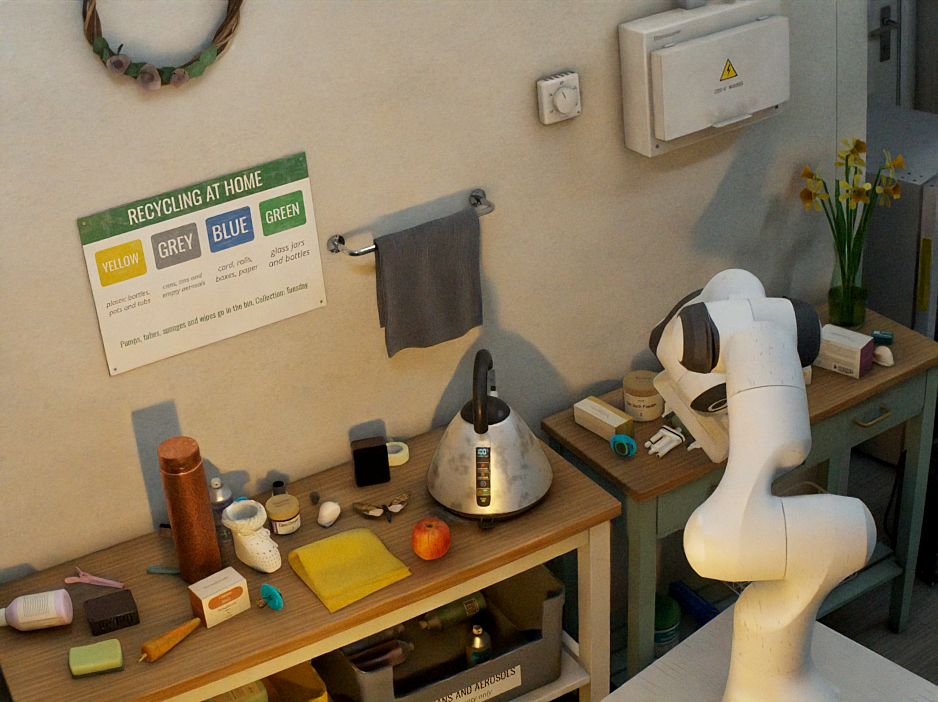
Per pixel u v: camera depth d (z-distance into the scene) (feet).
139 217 7.413
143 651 6.997
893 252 10.429
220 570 7.579
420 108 7.758
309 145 7.611
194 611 7.266
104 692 6.846
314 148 7.627
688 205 8.642
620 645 9.130
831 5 8.518
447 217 7.794
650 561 8.055
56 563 7.989
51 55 6.980
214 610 7.151
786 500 5.370
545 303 8.509
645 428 8.358
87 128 7.170
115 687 6.867
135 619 7.303
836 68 8.711
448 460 7.576
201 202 7.500
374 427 8.391
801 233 9.074
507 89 7.903
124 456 7.892
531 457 7.467
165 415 7.887
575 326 8.652
